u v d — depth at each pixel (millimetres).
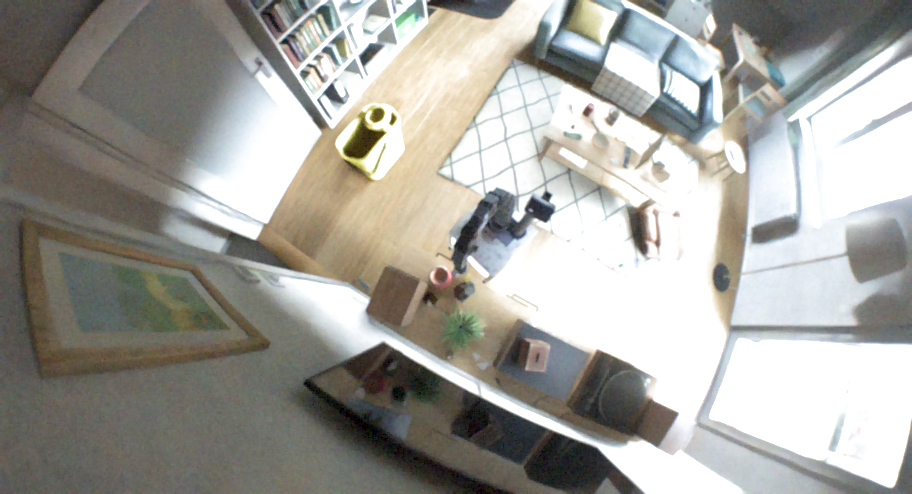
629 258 1928
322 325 926
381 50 2453
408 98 2498
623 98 2086
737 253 1785
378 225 2206
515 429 680
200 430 225
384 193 2269
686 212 1952
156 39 796
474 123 2348
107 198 1049
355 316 1331
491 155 2256
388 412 472
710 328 1671
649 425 985
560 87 2384
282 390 433
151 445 154
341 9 1927
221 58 1216
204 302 502
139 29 688
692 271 1828
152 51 812
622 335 1795
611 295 1886
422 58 2629
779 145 1446
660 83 1856
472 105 2412
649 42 1820
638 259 1884
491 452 480
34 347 105
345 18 1876
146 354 239
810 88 955
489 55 2567
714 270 1777
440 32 2726
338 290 1694
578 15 1910
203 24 985
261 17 1268
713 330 1660
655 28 1676
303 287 1248
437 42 2681
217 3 970
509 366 1193
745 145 2040
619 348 1773
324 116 2306
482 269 1844
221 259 802
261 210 2169
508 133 2295
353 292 1944
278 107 1864
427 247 2126
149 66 839
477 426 598
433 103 2455
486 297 1398
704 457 1133
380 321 1417
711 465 1027
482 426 611
